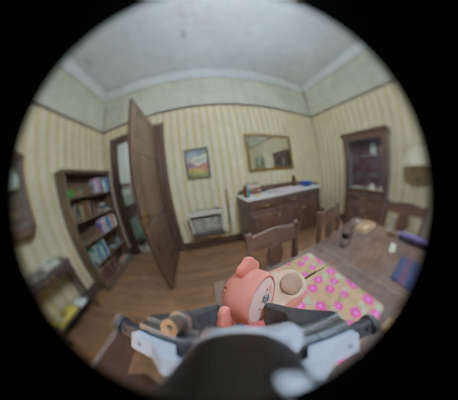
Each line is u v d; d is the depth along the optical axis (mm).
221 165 1958
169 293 1078
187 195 1946
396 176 615
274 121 1969
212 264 1635
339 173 1787
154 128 1517
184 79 1534
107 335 372
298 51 860
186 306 907
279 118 1974
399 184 582
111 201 1560
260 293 95
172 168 1833
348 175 1349
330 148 1863
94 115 1087
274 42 802
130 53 673
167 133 1712
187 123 1739
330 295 246
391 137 556
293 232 647
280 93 1874
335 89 1125
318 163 2319
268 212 1673
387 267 176
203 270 1514
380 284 148
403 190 528
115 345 91
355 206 1268
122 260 1506
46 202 460
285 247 1686
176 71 1360
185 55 1050
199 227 1983
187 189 1930
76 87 549
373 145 836
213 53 1096
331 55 682
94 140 1219
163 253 1266
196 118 1747
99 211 1306
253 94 1805
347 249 418
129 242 1867
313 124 2100
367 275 220
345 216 1502
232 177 2020
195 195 1968
